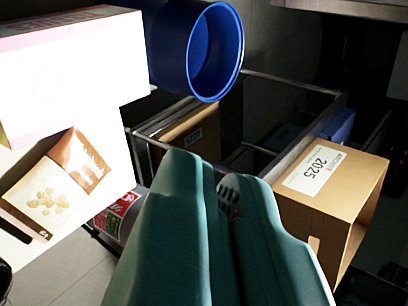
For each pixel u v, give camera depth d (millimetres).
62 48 417
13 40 372
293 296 55
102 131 606
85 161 554
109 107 501
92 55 452
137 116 1676
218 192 92
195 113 1556
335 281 1181
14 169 502
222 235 62
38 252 583
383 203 3107
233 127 1937
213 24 1317
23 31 383
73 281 1697
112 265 1890
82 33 431
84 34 434
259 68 2455
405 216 2973
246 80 2369
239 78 1821
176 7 1122
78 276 1713
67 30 415
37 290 1541
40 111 421
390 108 3090
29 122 415
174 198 63
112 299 57
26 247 561
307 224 1123
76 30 424
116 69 489
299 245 69
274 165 1143
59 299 1663
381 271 2549
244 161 2747
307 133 1291
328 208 1068
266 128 2869
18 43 376
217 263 55
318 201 1094
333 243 1098
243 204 75
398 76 2868
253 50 2314
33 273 1494
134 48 502
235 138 1996
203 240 57
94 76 465
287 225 1181
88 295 1816
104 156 602
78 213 623
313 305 56
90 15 457
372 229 2871
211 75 1370
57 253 1562
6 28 394
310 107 3533
